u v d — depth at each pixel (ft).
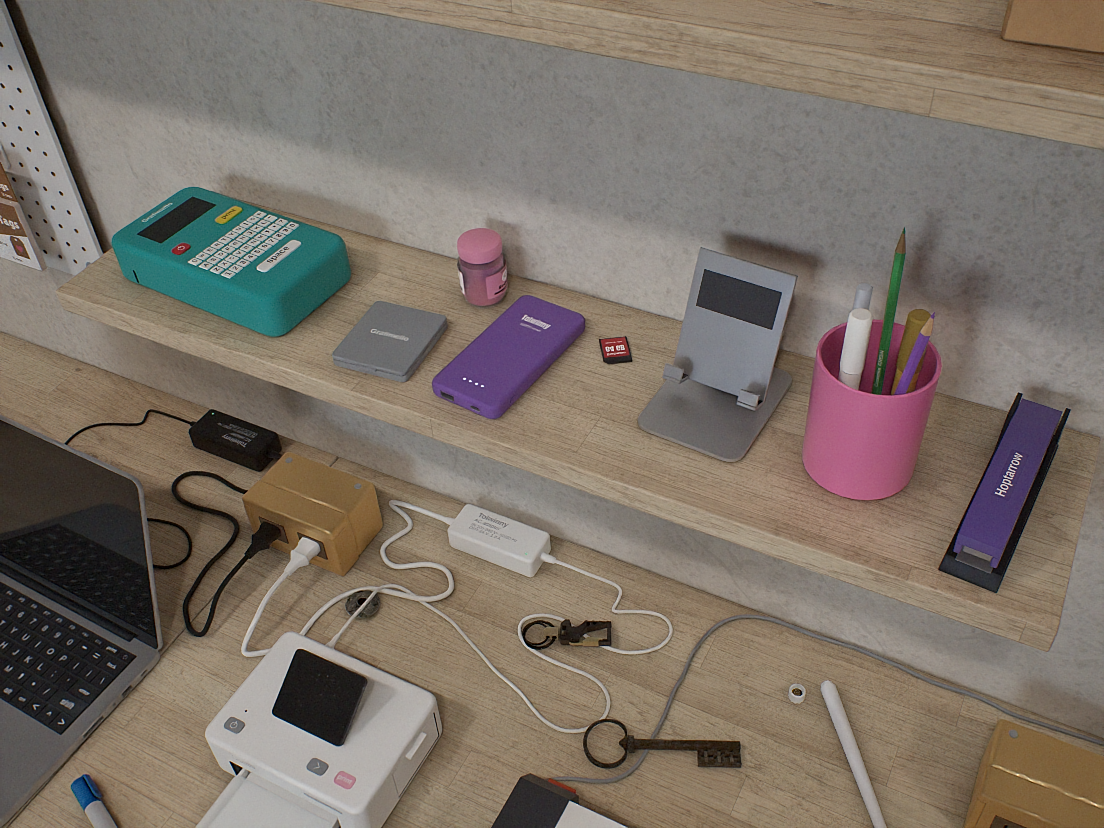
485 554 4.015
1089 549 2.989
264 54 3.258
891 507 2.602
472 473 4.129
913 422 2.457
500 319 3.111
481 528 4.036
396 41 2.996
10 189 4.030
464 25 1.891
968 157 2.449
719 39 1.686
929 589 2.428
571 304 3.227
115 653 3.773
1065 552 2.481
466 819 3.323
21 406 4.794
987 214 2.513
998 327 2.686
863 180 2.606
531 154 3.026
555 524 4.087
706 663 3.687
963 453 2.719
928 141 2.469
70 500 3.657
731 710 3.554
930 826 3.243
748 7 1.734
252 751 3.295
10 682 3.710
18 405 4.800
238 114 3.477
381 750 3.279
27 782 3.431
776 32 1.665
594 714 3.565
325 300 3.275
